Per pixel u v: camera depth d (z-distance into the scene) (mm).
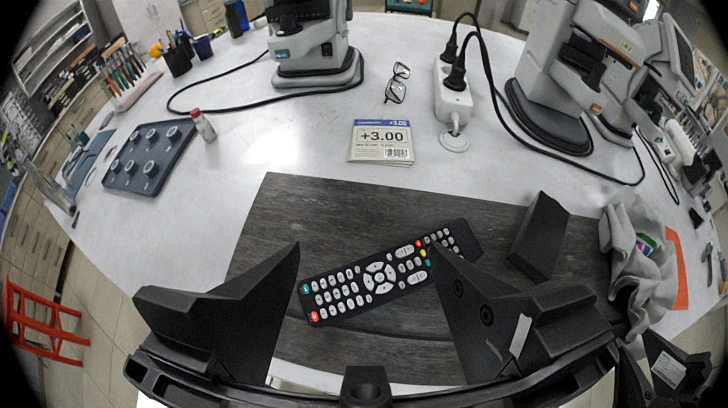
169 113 407
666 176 329
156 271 223
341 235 257
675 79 130
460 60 304
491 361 63
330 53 364
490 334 66
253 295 75
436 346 196
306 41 290
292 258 110
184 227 259
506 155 323
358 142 324
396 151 315
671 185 310
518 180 298
